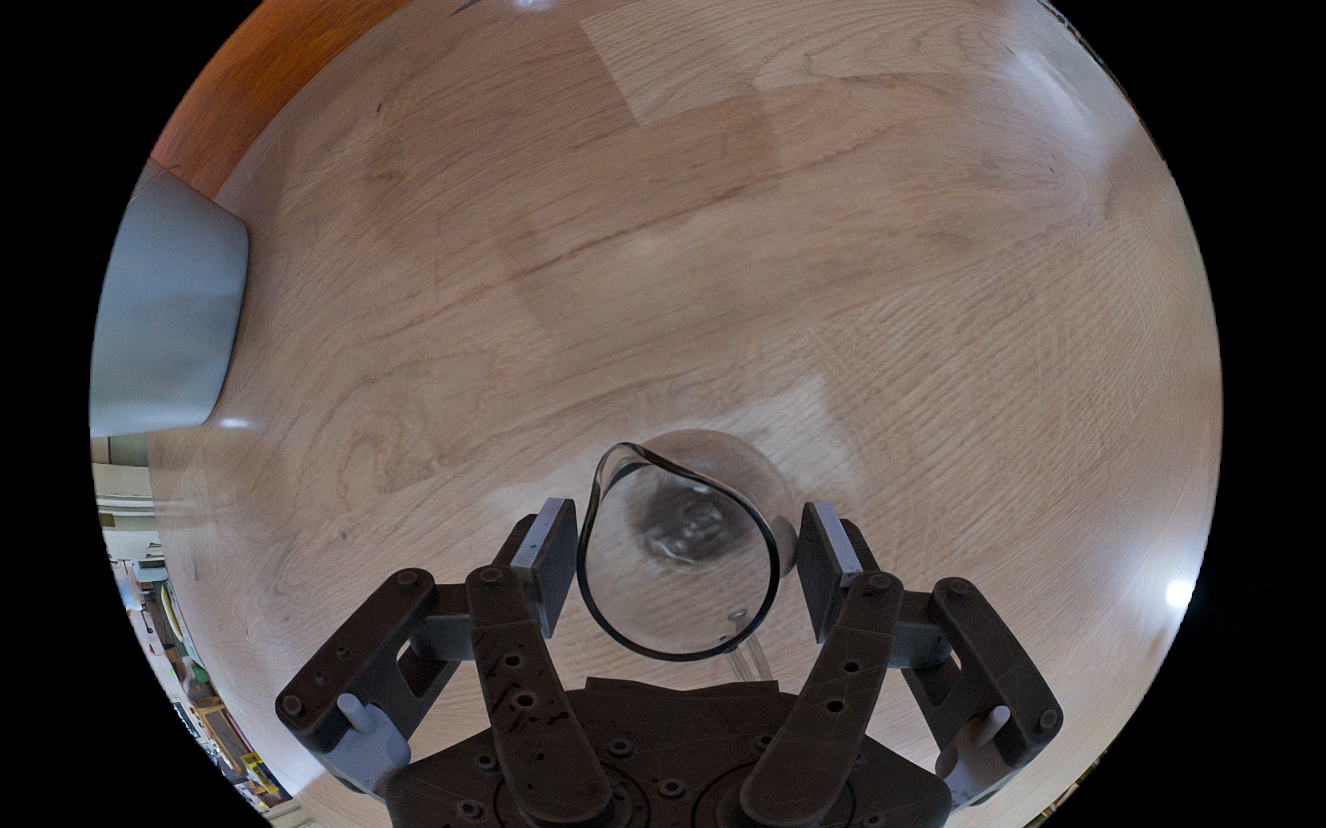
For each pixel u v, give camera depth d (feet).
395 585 0.279
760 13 0.648
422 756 0.676
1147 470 0.457
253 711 0.846
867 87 0.609
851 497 0.590
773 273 0.622
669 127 0.658
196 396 0.703
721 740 0.180
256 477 0.781
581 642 0.636
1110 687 0.382
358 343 0.729
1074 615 0.487
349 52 0.883
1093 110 0.461
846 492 0.592
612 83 0.681
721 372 0.626
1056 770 0.369
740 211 0.634
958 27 0.568
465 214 0.706
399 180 0.742
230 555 0.815
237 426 0.808
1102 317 0.511
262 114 0.869
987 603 0.237
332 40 0.794
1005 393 0.556
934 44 0.583
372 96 0.800
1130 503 0.470
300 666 0.747
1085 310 0.522
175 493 0.947
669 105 0.661
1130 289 0.484
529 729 0.165
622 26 0.690
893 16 0.600
